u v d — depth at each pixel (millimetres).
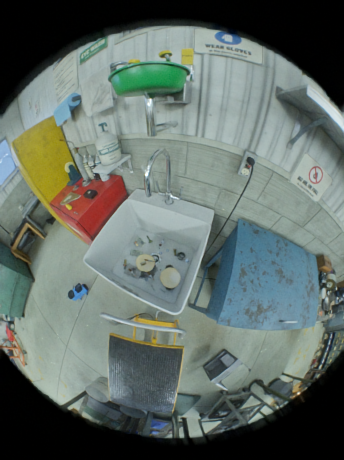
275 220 533
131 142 508
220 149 403
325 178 174
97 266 606
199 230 704
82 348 673
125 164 657
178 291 717
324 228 319
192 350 821
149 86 116
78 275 1218
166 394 226
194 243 836
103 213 714
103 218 730
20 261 892
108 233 655
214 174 514
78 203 598
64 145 557
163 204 698
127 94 141
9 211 667
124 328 940
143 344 456
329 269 325
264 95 119
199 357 763
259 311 331
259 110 186
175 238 884
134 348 435
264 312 324
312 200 299
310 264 406
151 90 137
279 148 261
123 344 442
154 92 157
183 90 188
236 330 910
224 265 576
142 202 708
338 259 295
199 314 1055
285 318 281
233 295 382
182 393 435
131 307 1082
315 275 357
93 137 517
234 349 771
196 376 604
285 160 280
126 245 882
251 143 314
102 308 1037
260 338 784
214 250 1098
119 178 733
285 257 452
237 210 625
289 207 422
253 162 314
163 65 65
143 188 792
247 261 455
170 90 149
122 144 531
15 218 853
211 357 750
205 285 1231
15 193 724
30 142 227
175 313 395
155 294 703
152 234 946
